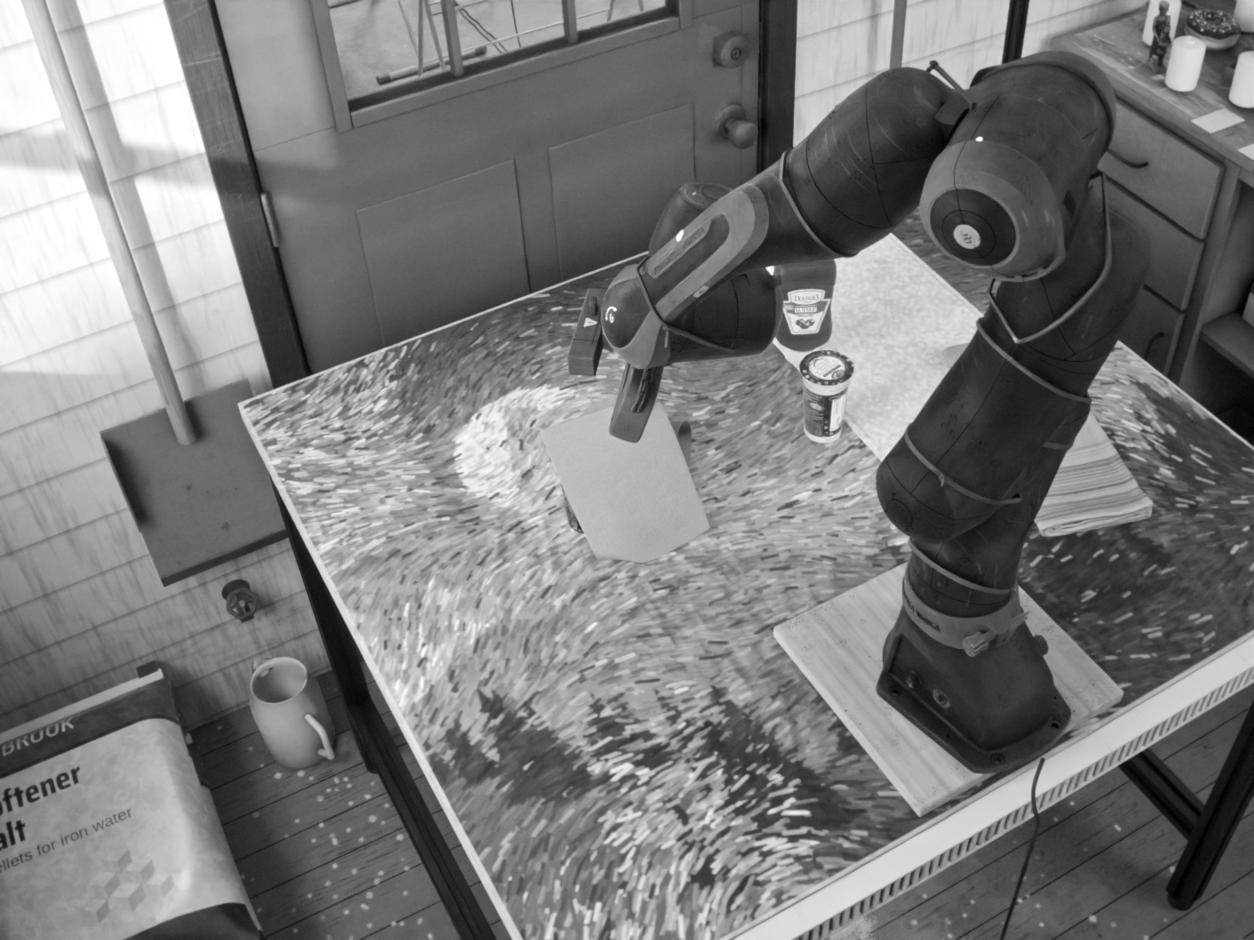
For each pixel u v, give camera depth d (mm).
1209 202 2373
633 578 1670
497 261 2291
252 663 2576
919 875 1407
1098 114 1059
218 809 2472
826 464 1796
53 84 1689
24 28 1686
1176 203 2445
